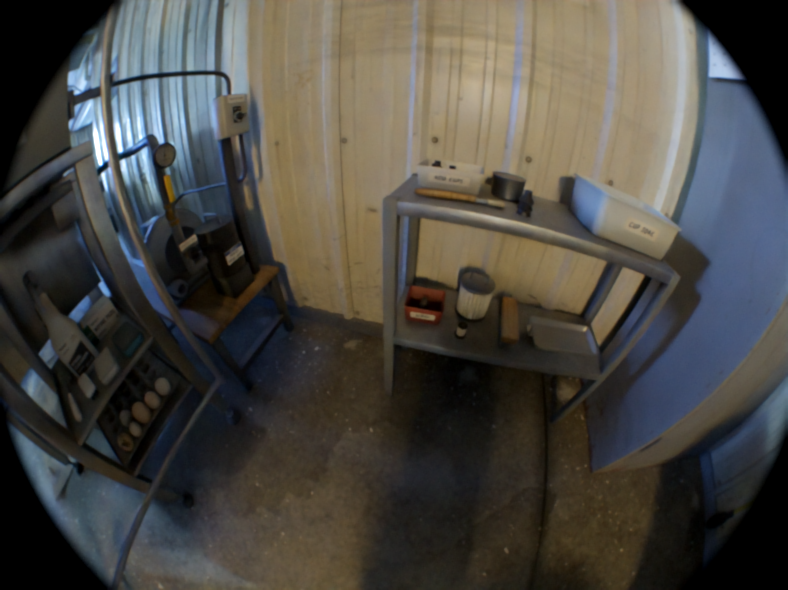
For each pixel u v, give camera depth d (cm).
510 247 62.7
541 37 26.4
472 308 60.6
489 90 39.3
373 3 28.9
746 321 12.6
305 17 32.0
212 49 35.8
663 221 25.4
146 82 41.5
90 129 107.1
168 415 38.8
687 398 25.6
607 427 52.7
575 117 36.4
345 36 36.3
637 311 52.8
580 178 36.0
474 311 61.0
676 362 32.5
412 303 67.3
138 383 42.1
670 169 30.5
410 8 29.1
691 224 29.7
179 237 45.1
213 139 60.9
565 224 36.4
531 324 55.9
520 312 66.0
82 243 27.8
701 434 27.0
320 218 73.0
